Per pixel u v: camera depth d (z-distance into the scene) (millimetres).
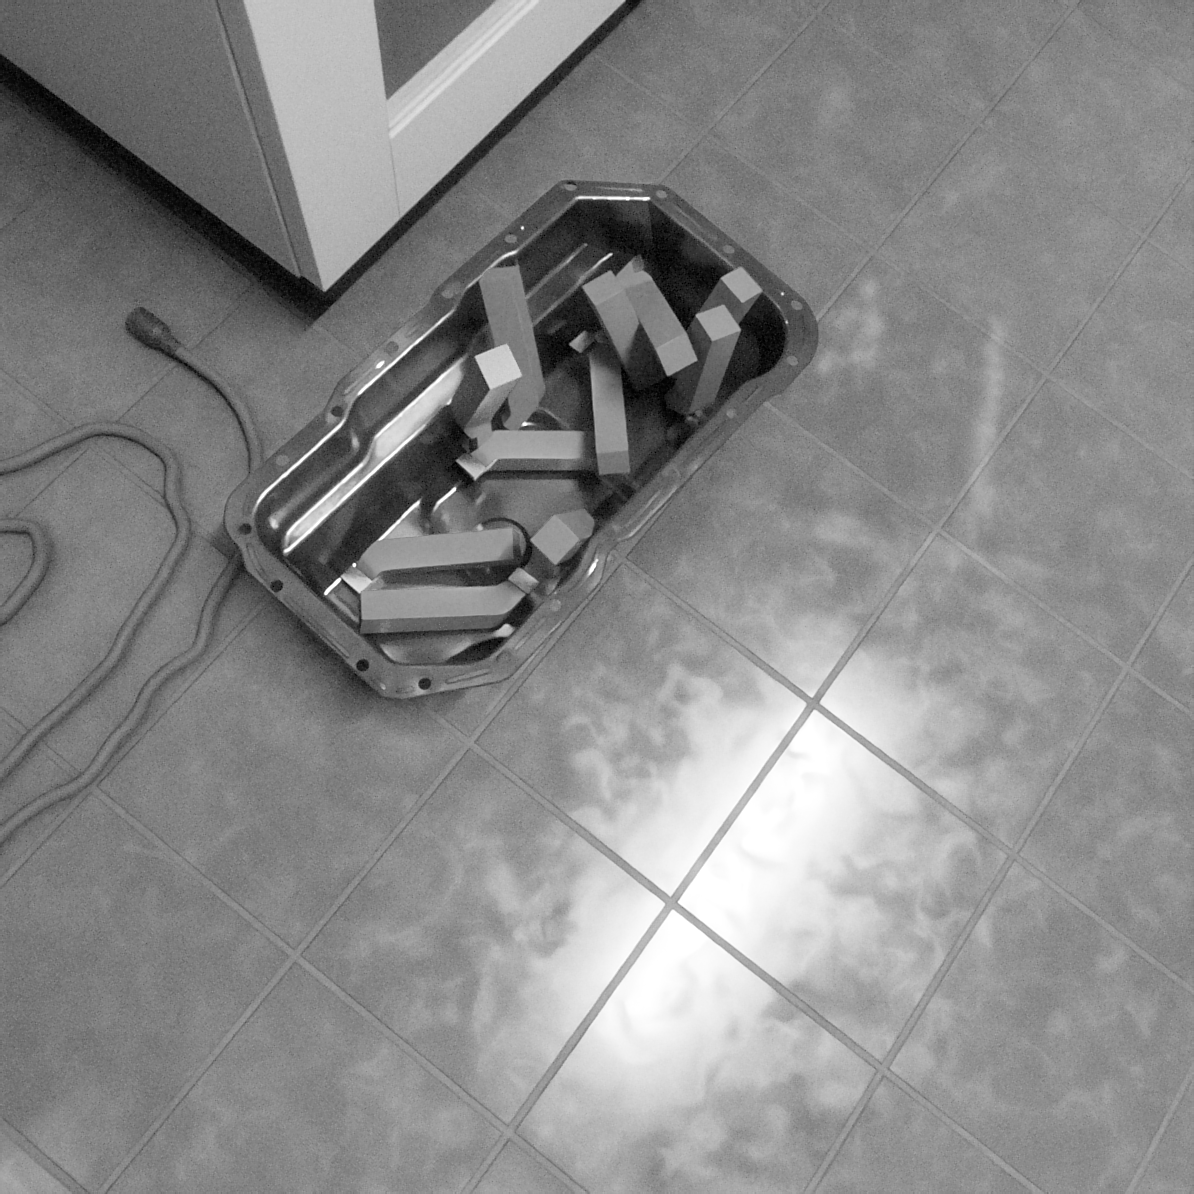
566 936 731
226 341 828
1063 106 988
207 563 777
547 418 830
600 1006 721
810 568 829
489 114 789
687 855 756
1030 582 846
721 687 793
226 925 709
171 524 782
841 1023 735
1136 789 807
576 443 796
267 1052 690
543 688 778
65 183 852
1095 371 909
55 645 749
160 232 849
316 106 602
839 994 740
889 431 871
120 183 857
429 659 763
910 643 820
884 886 765
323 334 839
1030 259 935
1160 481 885
